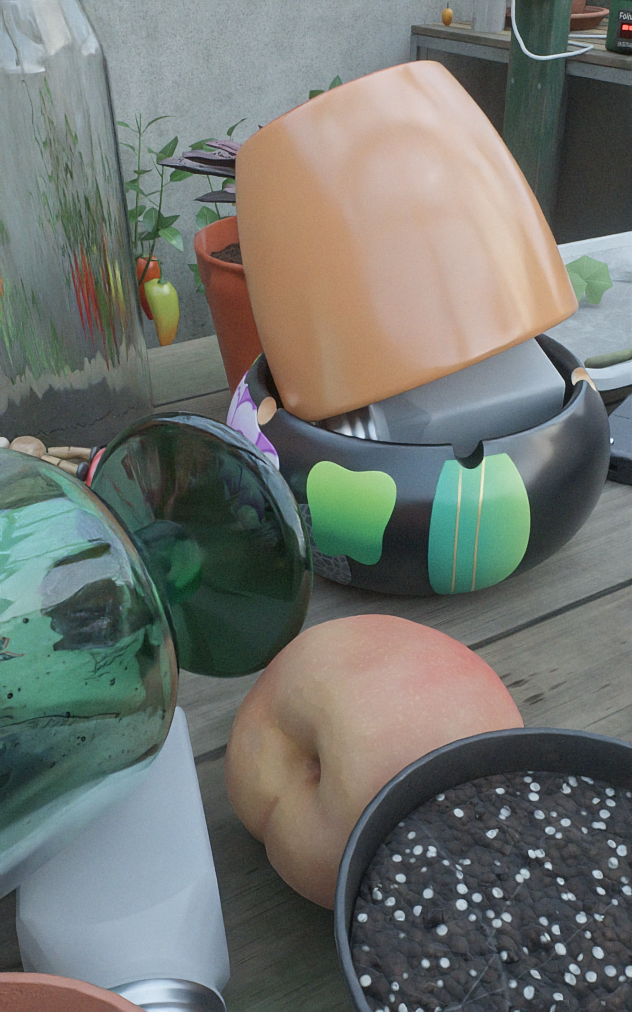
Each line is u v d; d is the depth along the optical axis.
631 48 1.635
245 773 0.235
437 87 0.313
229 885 0.262
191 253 2.160
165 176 2.045
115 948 0.201
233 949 0.246
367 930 0.178
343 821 0.213
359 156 0.302
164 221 1.786
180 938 0.206
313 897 0.228
